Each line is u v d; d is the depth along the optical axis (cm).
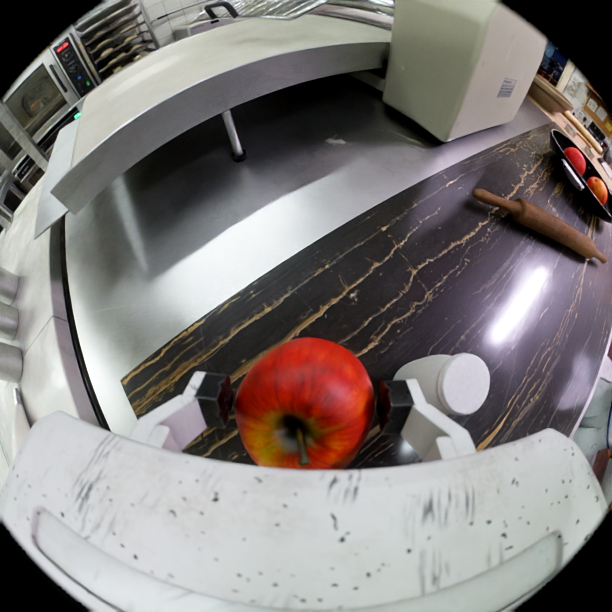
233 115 34.9
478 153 30.4
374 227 26.7
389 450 20.6
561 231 22.5
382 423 9.6
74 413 22.6
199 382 9.7
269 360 10.6
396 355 22.9
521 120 36.4
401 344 23.2
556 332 22.0
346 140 31.3
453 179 28.6
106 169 19.3
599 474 34.3
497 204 25.0
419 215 27.0
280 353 10.6
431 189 28.0
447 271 24.9
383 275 25.1
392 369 22.6
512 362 21.7
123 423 22.4
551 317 22.6
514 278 24.3
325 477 5.5
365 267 25.4
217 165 31.1
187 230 28.3
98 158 17.5
